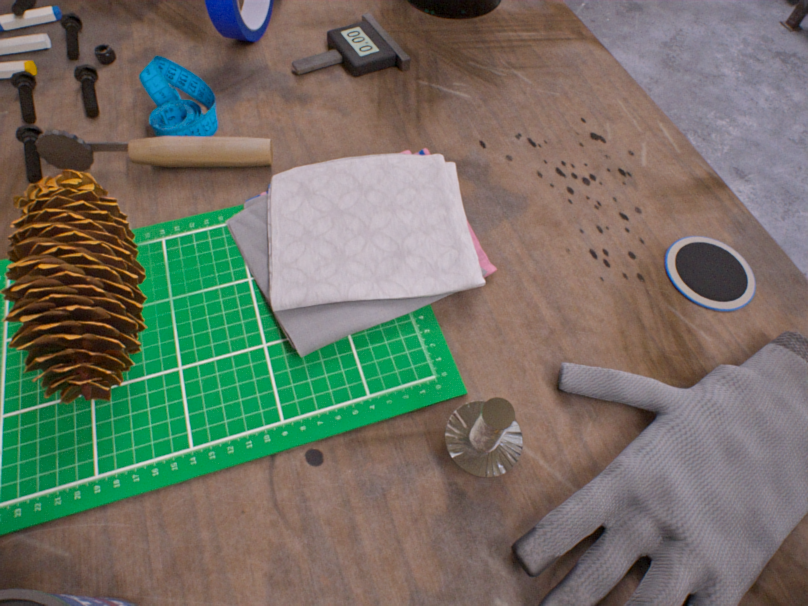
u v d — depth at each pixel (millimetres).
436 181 373
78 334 266
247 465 279
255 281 336
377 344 315
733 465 265
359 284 314
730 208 387
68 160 375
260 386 299
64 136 356
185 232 355
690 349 324
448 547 261
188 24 487
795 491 264
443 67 464
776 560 261
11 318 269
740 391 287
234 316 322
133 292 292
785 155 1688
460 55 474
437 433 291
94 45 467
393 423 294
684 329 331
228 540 259
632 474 262
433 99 440
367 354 312
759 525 254
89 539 257
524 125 427
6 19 469
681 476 262
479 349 319
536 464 284
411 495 274
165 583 248
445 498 273
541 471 282
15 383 294
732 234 374
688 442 270
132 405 290
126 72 447
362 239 340
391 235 342
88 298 262
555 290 344
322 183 364
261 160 378
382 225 346
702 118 1768
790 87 1885
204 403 293
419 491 275
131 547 256
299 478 276
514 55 477
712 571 239
